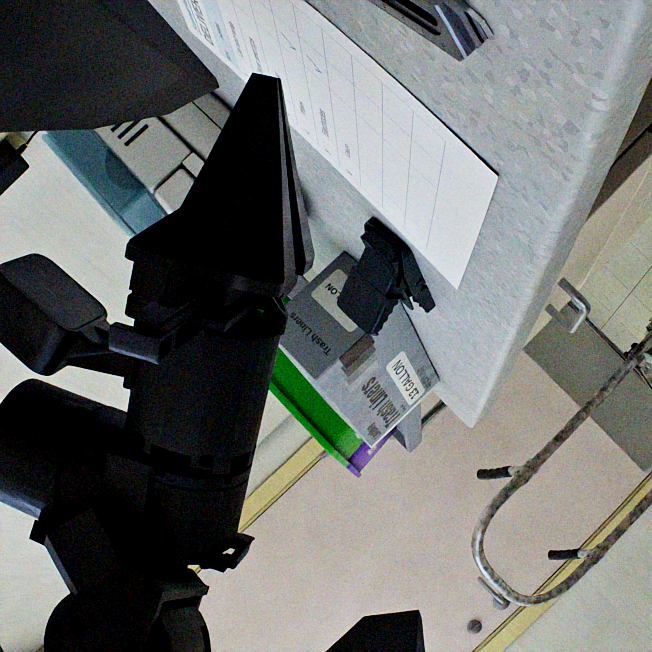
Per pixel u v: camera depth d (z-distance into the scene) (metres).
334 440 1.453
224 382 0.336
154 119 0.739
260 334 0.345
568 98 0.268
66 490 0.355
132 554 0.354
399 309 0.791
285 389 1.480
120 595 0.332
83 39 0.086
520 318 0.521
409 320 0.817
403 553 3.202
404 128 0.421
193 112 0.735
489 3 0.261
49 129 0.110
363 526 3.240
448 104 0.354
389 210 0.569
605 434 3.230
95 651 0.329
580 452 3.224
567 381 3.292
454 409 1.039
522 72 0.280
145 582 0.332
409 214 0.537
